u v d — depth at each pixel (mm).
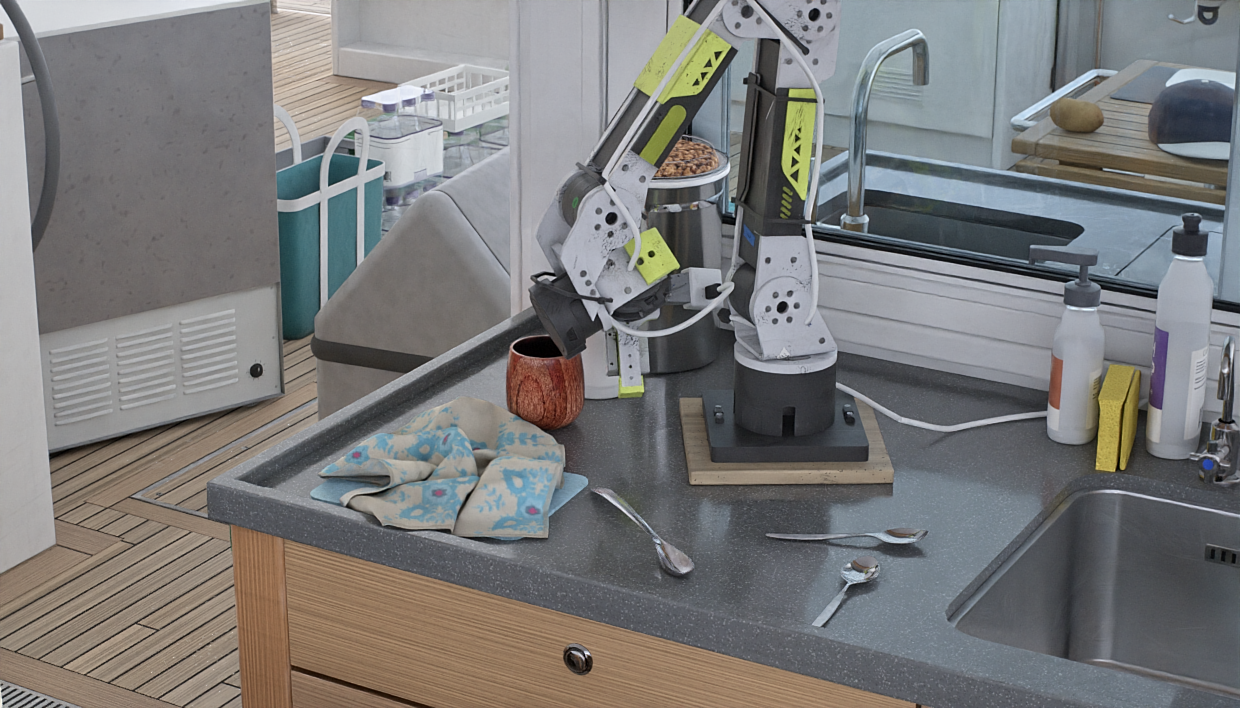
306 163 5387
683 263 2383
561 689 2003
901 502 2122
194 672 3789
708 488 2151
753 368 2181
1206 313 2169
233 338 4779
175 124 4552
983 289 2381
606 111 2549
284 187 5328
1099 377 2234
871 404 2264
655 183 2344
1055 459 2214
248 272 4743
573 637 1980
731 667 1909
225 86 4595
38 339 4099
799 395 2177
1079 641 2218
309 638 2132
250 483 2120
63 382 4573
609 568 1995
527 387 2251
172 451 4642
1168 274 2178
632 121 2086
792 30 2072
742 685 1908
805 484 2160
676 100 2057
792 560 2010
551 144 2583
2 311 4006
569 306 2096
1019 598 2061
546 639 1995
